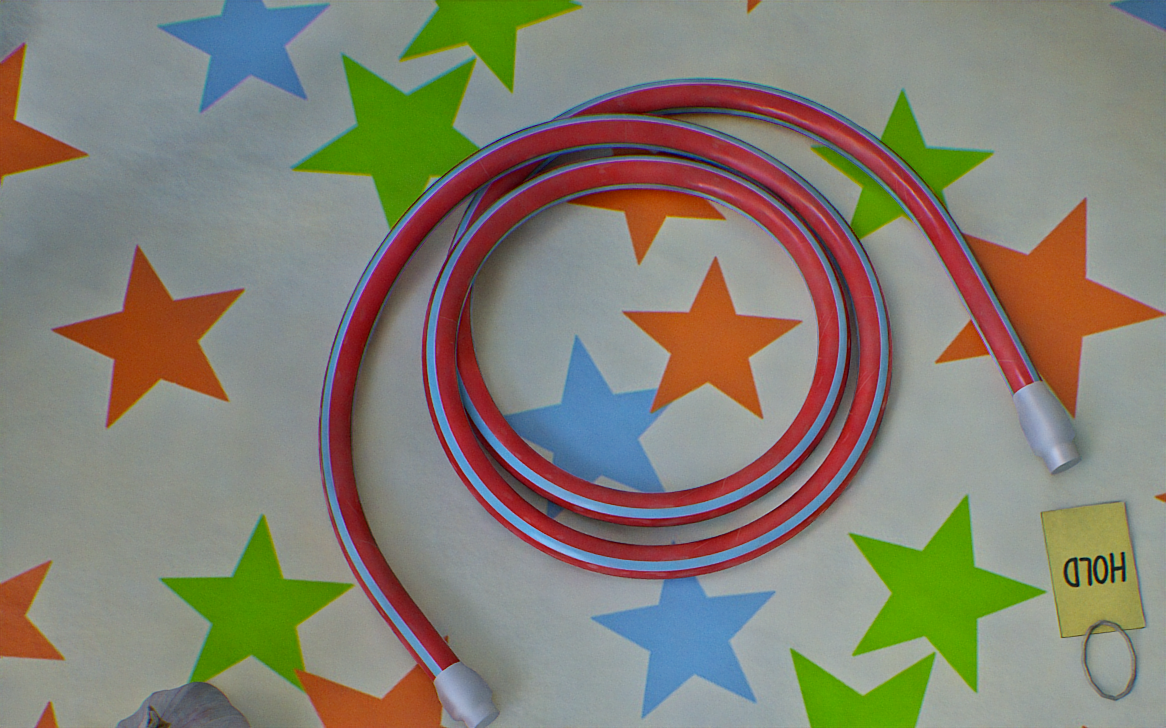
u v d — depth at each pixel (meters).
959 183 0.751
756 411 0.729
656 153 0.754
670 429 0.727
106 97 0.759
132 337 0.735
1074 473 0.723
